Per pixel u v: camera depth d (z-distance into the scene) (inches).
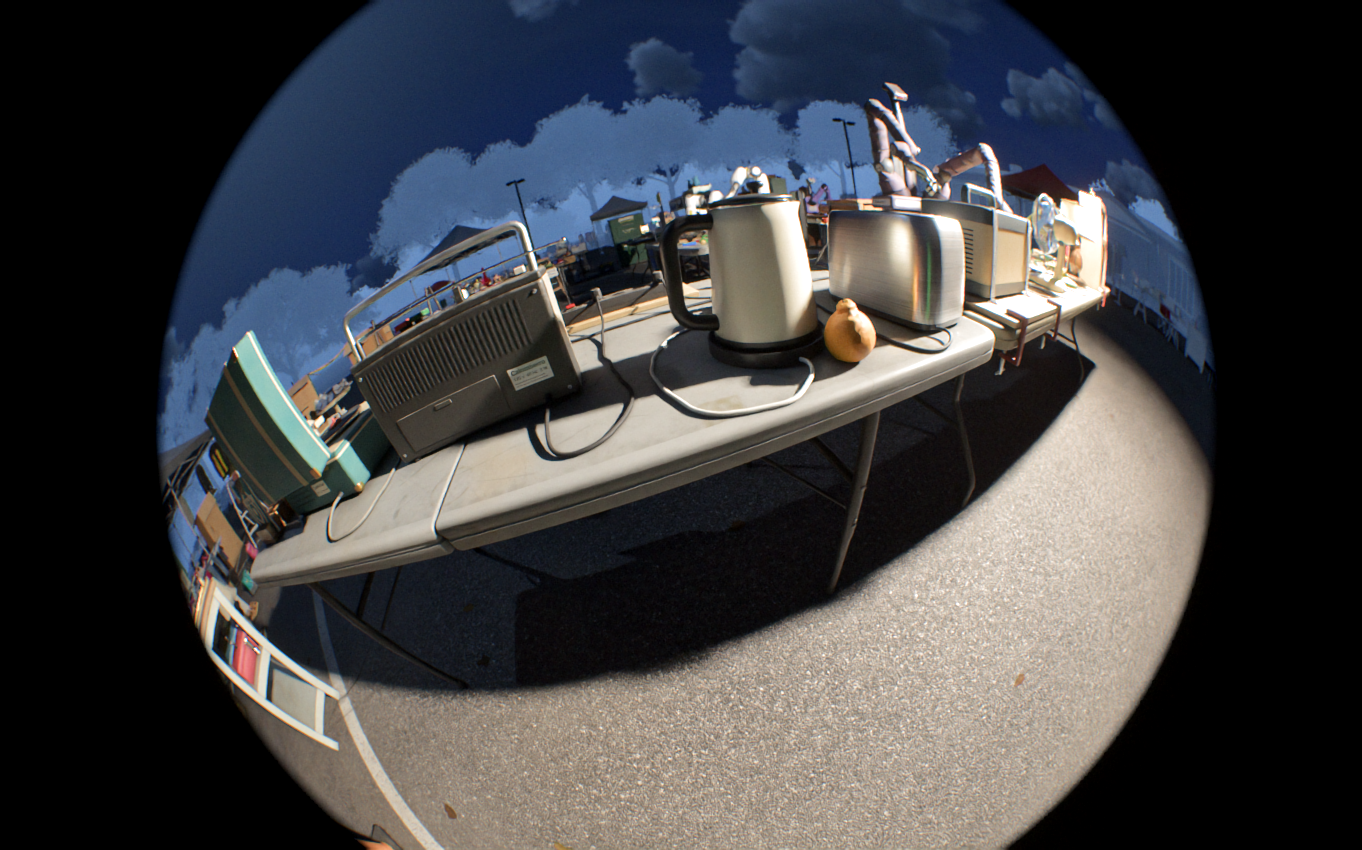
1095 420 34.60
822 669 25.86
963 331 16.83
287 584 9.65
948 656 21.60
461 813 10.73
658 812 15.45
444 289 13.05
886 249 16.64
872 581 32.34
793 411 13.63
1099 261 20.96
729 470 53.00
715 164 1120.93
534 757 20.32
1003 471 37.35
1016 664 16.16
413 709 22.26
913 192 50.58
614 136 979.57
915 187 52.25
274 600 30.33
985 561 28.20
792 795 15.26
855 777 14.97
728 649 30.20
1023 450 38.65
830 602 31.88
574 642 33.06
